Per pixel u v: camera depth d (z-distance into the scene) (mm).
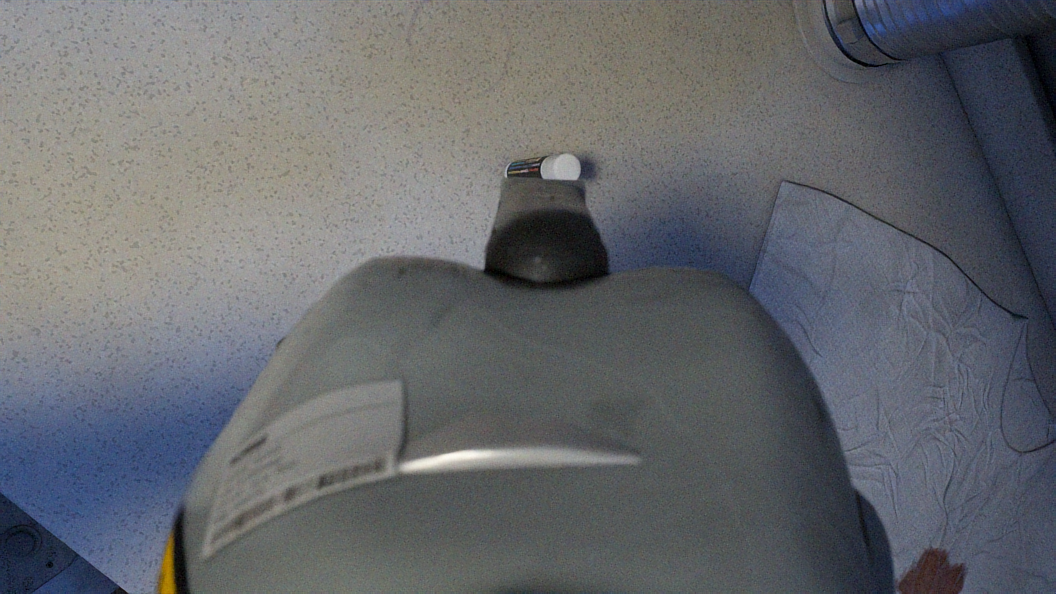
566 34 432
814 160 523
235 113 363
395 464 54
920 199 575
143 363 360
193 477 72
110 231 347
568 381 61
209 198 363
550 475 52
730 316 69
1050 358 677
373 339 65
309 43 373
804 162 520
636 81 455
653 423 56
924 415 602
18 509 901
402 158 401
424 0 395
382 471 53
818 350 541
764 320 71
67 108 333
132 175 348
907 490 604
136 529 367
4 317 332
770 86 499
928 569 630
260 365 383
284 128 374
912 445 600
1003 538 673
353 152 389
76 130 335
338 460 56
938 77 567
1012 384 653
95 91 337
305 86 375
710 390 60
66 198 337
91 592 1045
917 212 575
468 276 75
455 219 417
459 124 412
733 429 56
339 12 378
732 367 62
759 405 59
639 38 452
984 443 642
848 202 540
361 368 63
